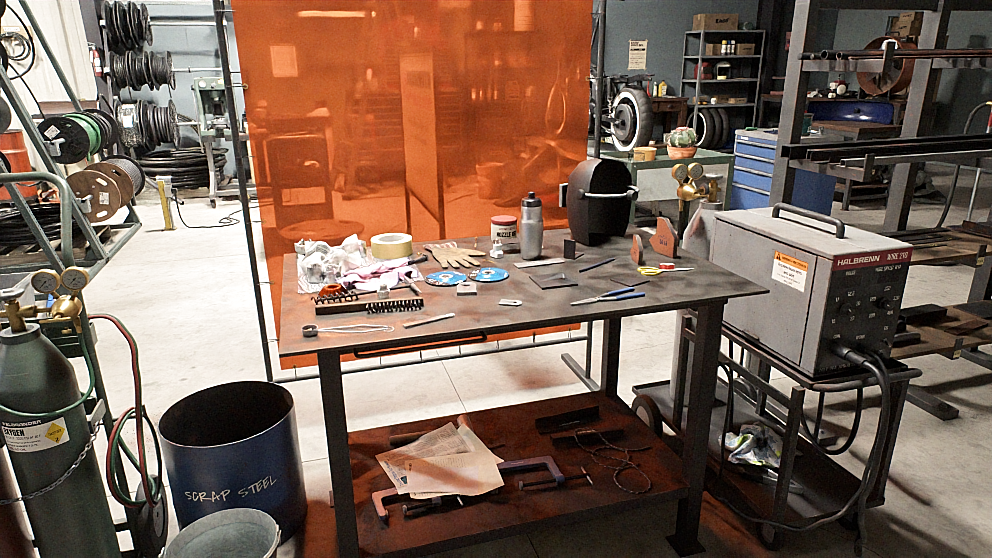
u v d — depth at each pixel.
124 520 1.895
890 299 1.731
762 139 5.133
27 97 7.391
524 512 1.781
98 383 1.741
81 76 7.479
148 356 3.325
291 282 1.743
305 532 2.064
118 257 5.047
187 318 3.816
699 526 2.066
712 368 1.763
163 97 7.788
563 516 1.782
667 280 1.719
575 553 1.961
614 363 2.353
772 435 2.236
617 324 2.303
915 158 2.303
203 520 1.754
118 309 3.971
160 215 6.435
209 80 6.522
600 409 2.299
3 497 1.623
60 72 5.413
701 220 2.291
